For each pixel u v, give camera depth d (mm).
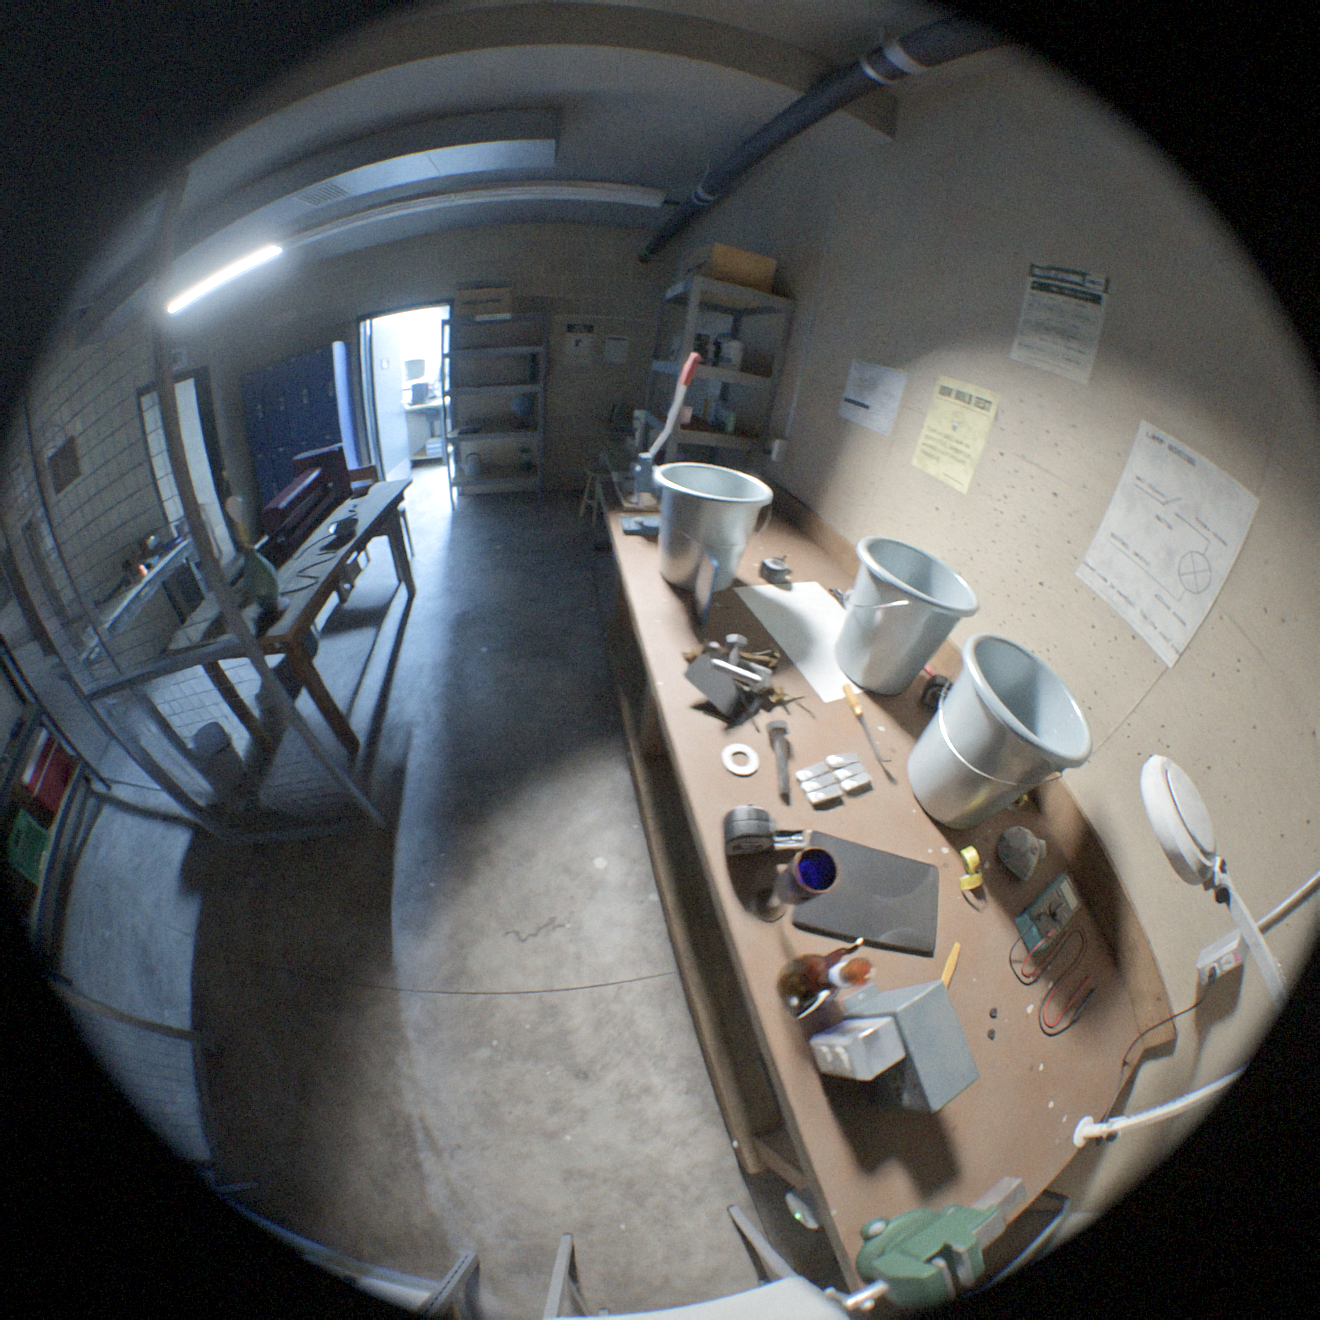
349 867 1034
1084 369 358
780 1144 422
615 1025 865
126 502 797
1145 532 344
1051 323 378
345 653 1814
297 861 963
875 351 922
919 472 896
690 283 1135
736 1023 774
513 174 1085
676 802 1310
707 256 1131
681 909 1030
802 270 1109
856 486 1159
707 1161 508
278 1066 345
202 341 987
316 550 1229
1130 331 214
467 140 523
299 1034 490
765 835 469
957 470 771
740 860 507
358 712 1555
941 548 872
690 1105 672
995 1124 145
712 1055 698
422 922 982
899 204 556
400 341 2966
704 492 1035
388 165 484
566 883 1211
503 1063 696
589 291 2608
